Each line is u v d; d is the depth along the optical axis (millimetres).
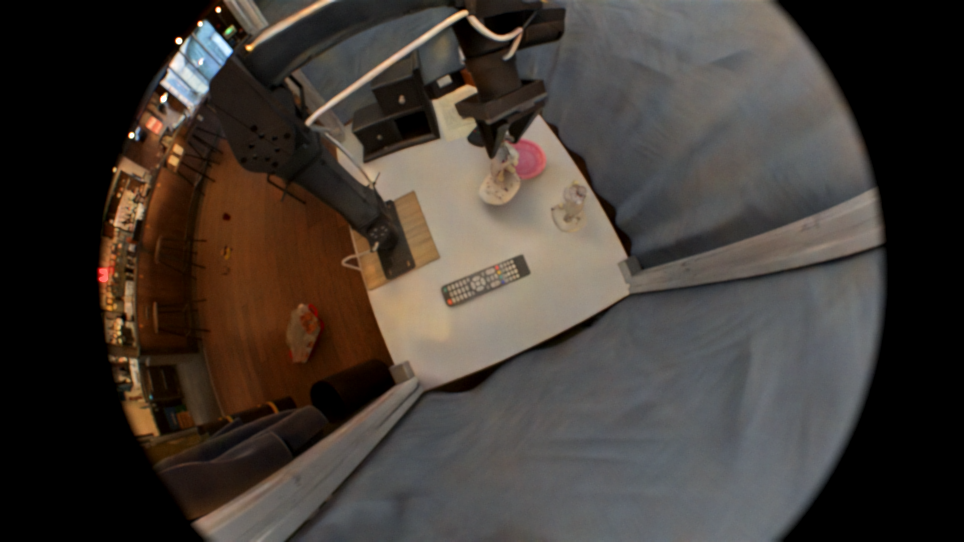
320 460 134
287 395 1122
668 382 153
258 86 66
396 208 501
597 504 70
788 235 100
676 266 305
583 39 271
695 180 246
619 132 355
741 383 88
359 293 1234
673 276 329
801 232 81
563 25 154
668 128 246
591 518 63
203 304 1214
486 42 157
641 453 92
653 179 350
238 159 99
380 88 343
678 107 205
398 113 430
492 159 336
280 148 127
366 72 431
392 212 489
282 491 73
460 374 460
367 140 478
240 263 1274
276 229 1309
